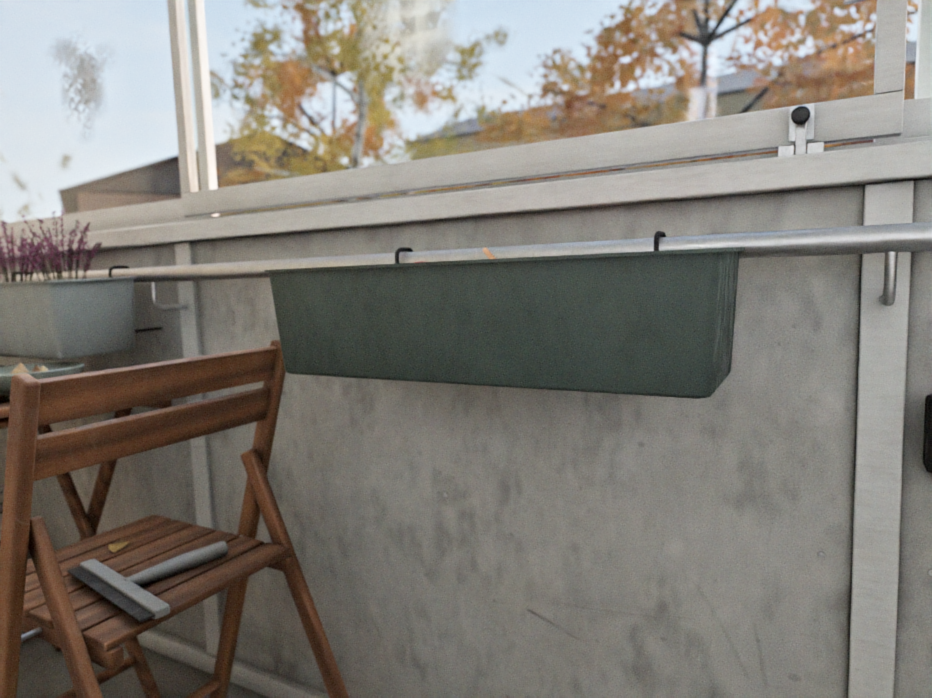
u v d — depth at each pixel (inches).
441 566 46.08
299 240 49.35
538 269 27.74
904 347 30.69
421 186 43.79
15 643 33.02
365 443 48.31
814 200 32.27
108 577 37.33
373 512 48.65
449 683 46.86
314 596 52.73
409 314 31.49
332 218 45.93
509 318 28.86
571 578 41.13
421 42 42.92
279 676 55.87
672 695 38.68
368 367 33.38
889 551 31.90
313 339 34.89
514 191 38.82
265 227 49.23
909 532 31.80
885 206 30.46
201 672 59.80
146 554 42.15
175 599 35.98
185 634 61.91
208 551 40.37
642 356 26.24
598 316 26.82
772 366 34.03
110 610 34.98
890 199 30.33
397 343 32.18
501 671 44.53
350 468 49.31
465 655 45.89
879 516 31.95
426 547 46.55
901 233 27.34
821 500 33.58
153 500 62.11
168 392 36.44
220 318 54.67
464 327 30.10
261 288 51.90
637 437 38.03
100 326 49.93
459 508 44.78
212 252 54.27
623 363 26.68
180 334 57.47
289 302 35.24
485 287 29.16
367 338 33.05
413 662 48.32
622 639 39.87
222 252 53.68
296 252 49.64
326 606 52.17
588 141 37.83
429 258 39.05
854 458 32.63
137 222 62.59
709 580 36.86
